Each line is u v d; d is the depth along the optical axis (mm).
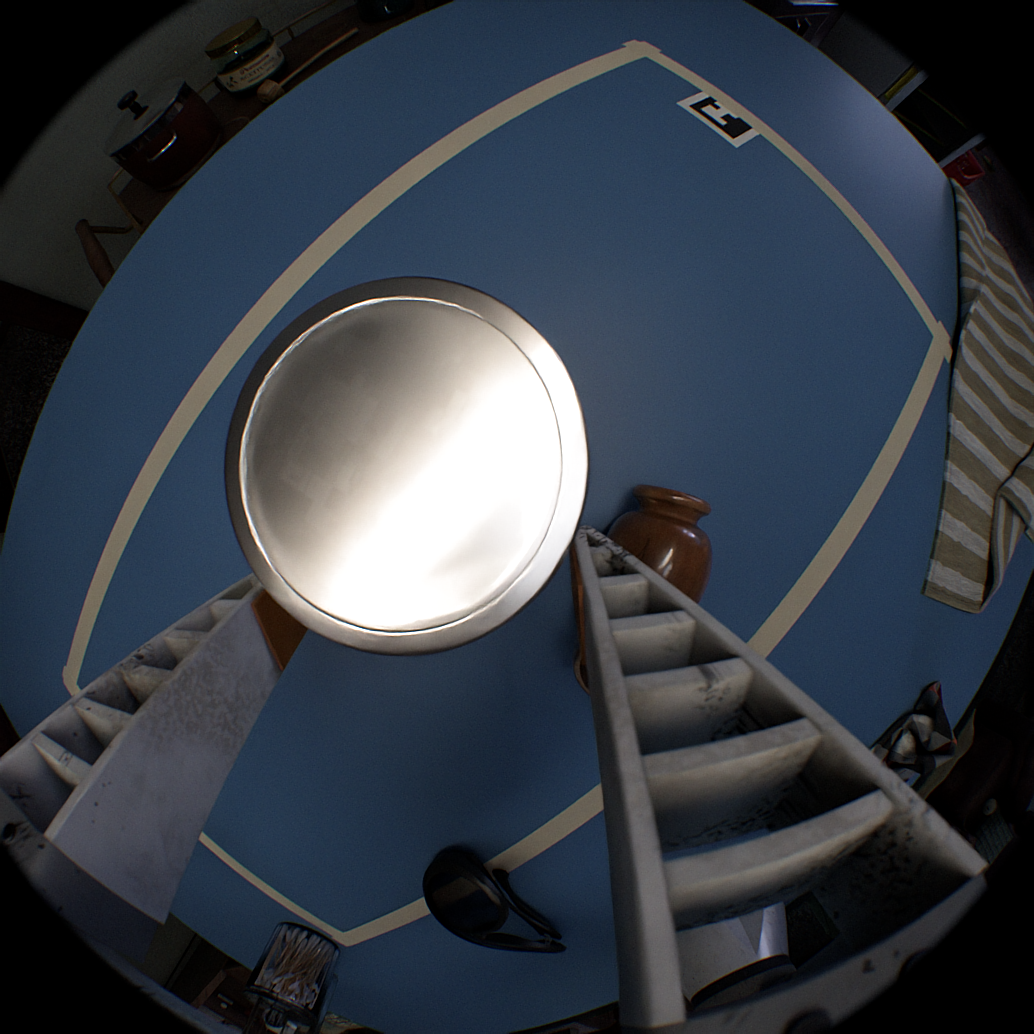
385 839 232
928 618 221
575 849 232
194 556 220
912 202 196
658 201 205
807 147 197
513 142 202
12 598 226
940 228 197
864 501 215
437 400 93
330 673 224
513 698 224
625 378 212
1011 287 183
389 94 198
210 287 208
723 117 197
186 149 305
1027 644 1107
